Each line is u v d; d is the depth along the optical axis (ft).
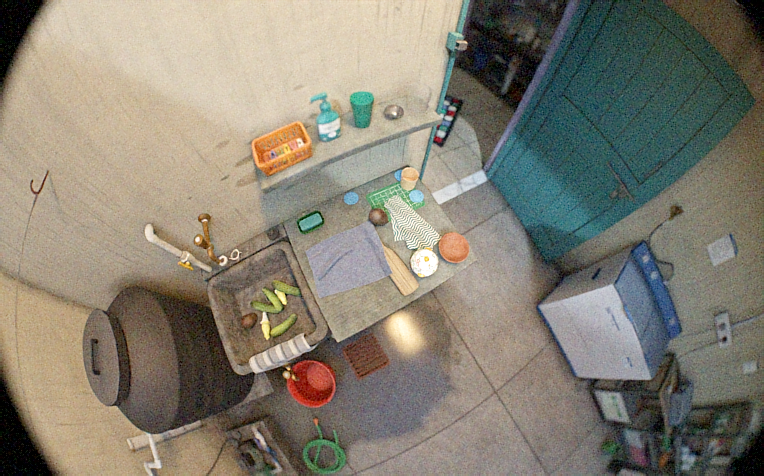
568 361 4.726
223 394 2.429
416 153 3.811
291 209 3.272
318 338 2.761
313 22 1.321
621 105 2.519
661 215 2.660
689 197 1.940
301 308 3.491
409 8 1.545
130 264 1.870
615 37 1.878
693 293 2.068
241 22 1.009
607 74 2.459
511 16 7.326
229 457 2.717
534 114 4.515
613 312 3.117
